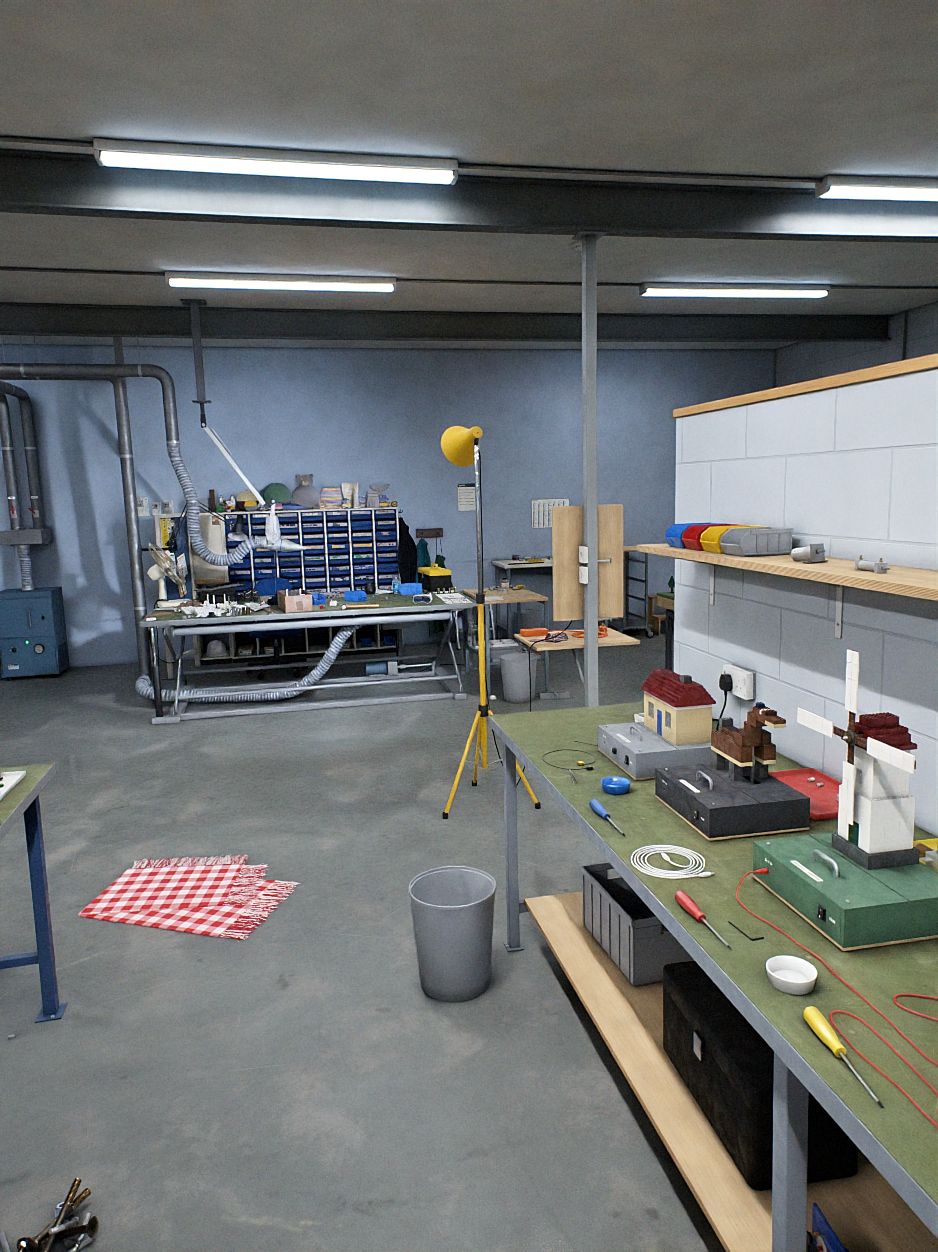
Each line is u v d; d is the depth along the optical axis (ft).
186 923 11.551
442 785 16.576
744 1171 6.331
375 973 10.258
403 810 15.356
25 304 21.672
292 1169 7.395
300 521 28.718
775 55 10.083
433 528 30.996
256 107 10.986
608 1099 8.095
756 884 5.914
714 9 9.063
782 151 13.003
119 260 17.923
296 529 28.805
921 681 6.688
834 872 5.416
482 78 10.366
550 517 31.893
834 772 7.829
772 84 10.807
